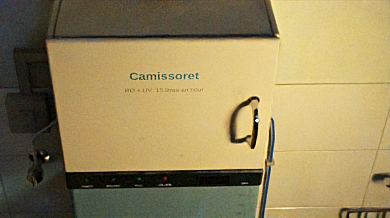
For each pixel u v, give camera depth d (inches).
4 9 48.46
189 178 48.14
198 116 44.19
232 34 40.77
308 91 54.73
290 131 57.63
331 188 62.83
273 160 59.43
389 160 60.62
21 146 57.32
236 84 42.52
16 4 48.23
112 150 45.90
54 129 56.19
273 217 65.25
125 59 40.80
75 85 41.96
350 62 53.20
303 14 49.96
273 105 55.56
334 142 58.77
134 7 42.97
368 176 61.97
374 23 50.80
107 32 40.59
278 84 54.22
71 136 44.85
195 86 42.47
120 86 42.19
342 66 53.43
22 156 58.17
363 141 58.86
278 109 55.88
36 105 52.59
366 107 56.20
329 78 54.19
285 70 53.43
